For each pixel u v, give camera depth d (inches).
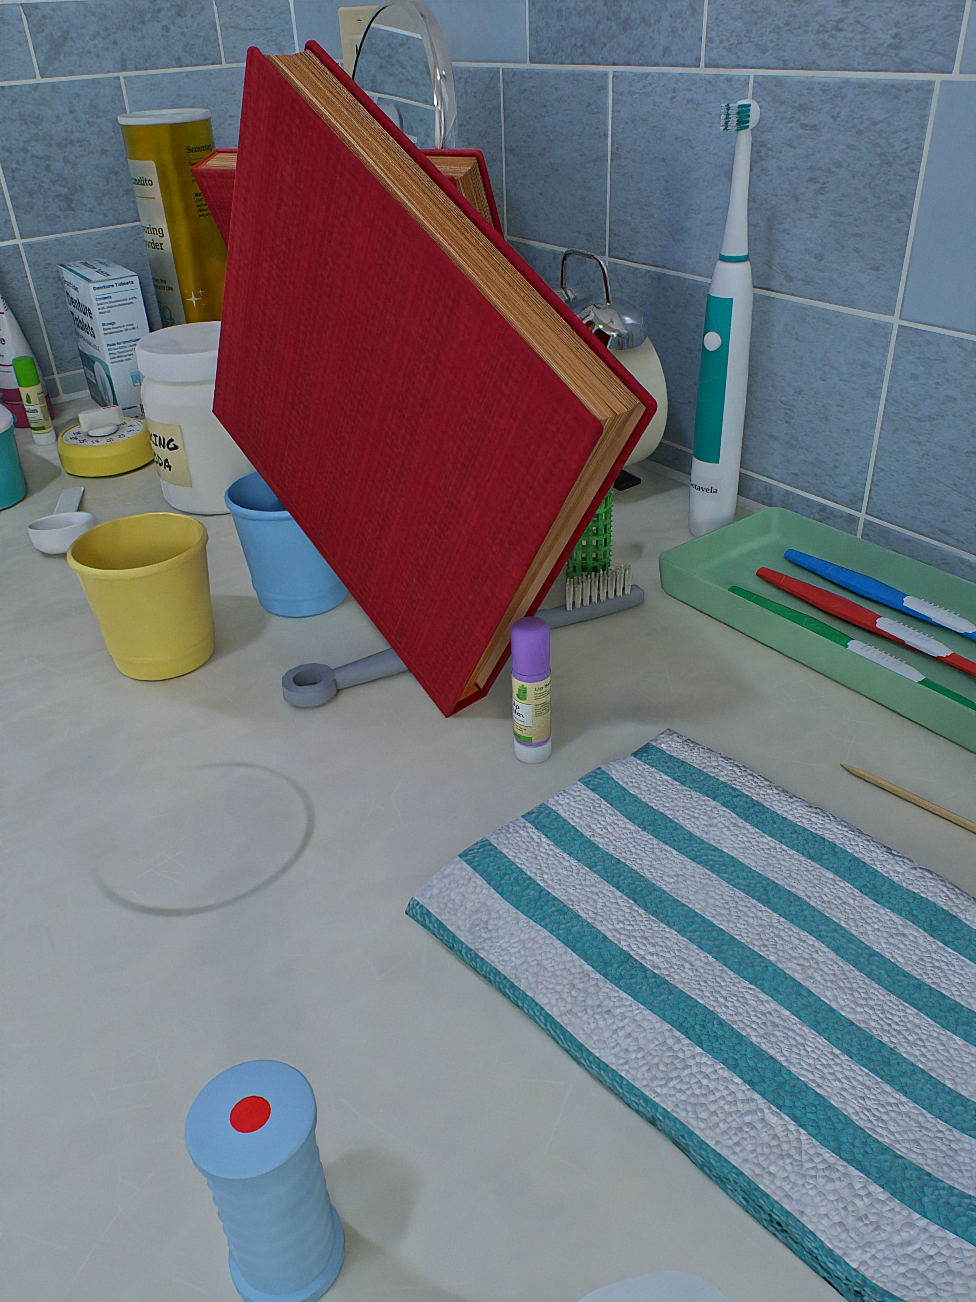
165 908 14.95
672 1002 12.29
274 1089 9.62
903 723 17.91
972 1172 10.24
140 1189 11.39
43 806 17.01
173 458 25.70
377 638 21.05
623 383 13.38
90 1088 12.50
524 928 13.45
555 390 12.90
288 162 15.30
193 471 25.74
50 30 30.44
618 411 13.04
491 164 28.93
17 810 16.95
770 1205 10.42
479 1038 12.86
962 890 13.54
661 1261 10.51
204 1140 9.22
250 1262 9.93
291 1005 13.41
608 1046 12.02
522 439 13.78
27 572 24.24
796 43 20.27
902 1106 11.04
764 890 13.76
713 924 13.33
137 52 32.05
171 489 26.40
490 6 26.75
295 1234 9.75
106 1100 12.35
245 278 17.67
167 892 15.22
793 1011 12.16
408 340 14.83
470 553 15.84
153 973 13.95
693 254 24.24
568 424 12.98
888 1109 11.02
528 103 26.89
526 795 16.72
